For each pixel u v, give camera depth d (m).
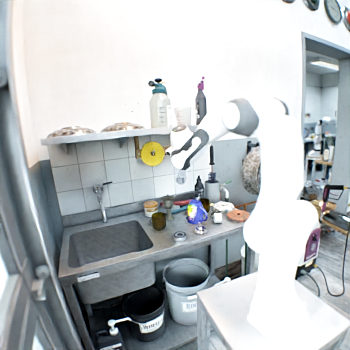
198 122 1.249
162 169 1.465
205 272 1.441
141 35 1.225
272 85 1.705
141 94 1.307
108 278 0.961
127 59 1.227
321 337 0.552
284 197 0.530
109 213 1.371
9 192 0.500
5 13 0.418
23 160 0.491
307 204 0.609
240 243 1.939
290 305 0.589
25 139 0.917
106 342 1.058
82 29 1.090
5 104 0.475
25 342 0.368
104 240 1.283
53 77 1.092
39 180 1.094
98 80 1.190
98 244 1.272
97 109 1.224
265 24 1.556
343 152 2.587
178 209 1.402
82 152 1.237
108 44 1.165
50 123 1.138
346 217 2.118
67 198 1.255
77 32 1.084
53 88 1.105
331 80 5.446
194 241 1.061
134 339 1.255
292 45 1.710
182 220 1.292
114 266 0.916
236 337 0.604
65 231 1.220
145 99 1.324
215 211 1.312
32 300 0.489
